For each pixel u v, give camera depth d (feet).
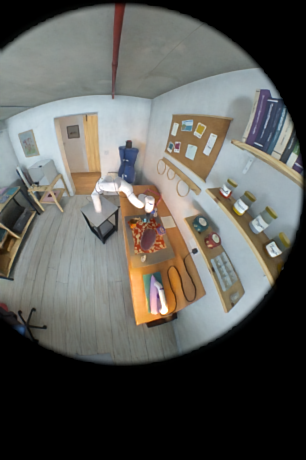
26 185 5.376
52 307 1.485
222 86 0.707
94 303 2.149
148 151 5.395
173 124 2.704
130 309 2.017
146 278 1.574
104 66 1.300
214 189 1.233
